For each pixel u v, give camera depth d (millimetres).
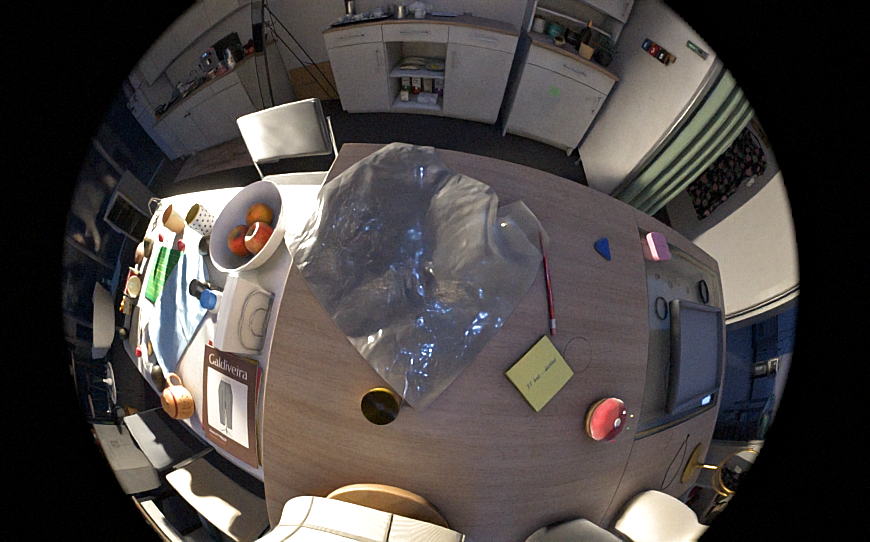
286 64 1277
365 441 269
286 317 312
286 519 139
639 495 200
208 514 216
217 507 276
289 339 303
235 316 358
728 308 665
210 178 1524
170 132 1095
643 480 222
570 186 387
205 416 366
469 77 1194
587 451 260
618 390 286
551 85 1016
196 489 280
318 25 921
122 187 667
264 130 672
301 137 733
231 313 346
